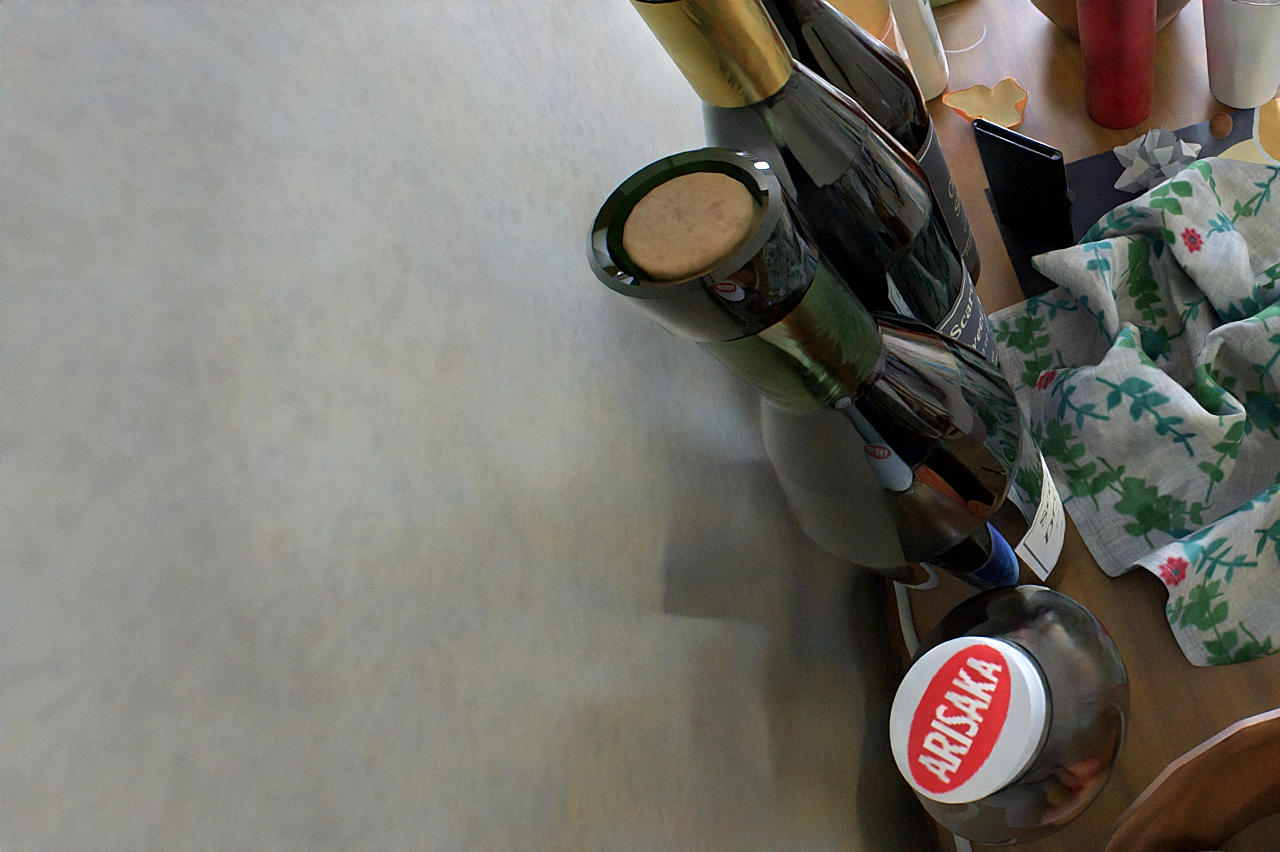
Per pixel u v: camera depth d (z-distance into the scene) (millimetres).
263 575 114
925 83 517
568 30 281
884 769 337
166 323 112
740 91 179
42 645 88
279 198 138
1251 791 295
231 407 117
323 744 114
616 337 239
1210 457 368
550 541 177
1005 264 460
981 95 525
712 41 166
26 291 97
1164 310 437
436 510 148
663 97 357
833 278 127
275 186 138
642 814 176
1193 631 344
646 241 102
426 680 134
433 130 187
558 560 177
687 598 227
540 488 180
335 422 134
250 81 141
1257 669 340
